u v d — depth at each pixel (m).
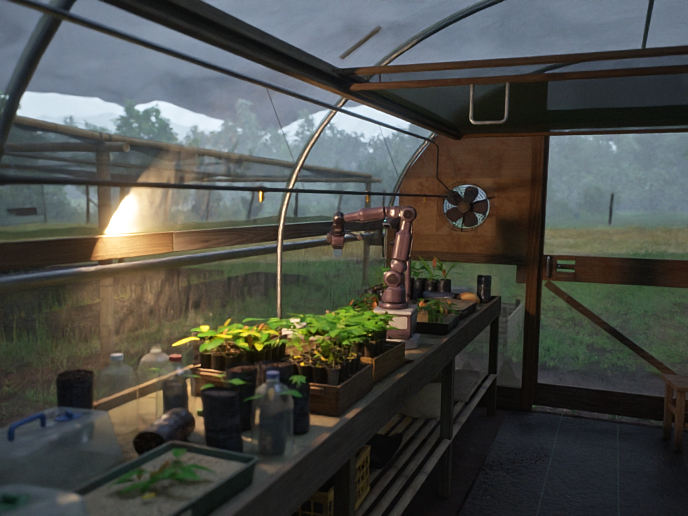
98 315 6.759
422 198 4.552
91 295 8.410
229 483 1.402
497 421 4.208
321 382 2.002
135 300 7.772
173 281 9.926
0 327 6.246
